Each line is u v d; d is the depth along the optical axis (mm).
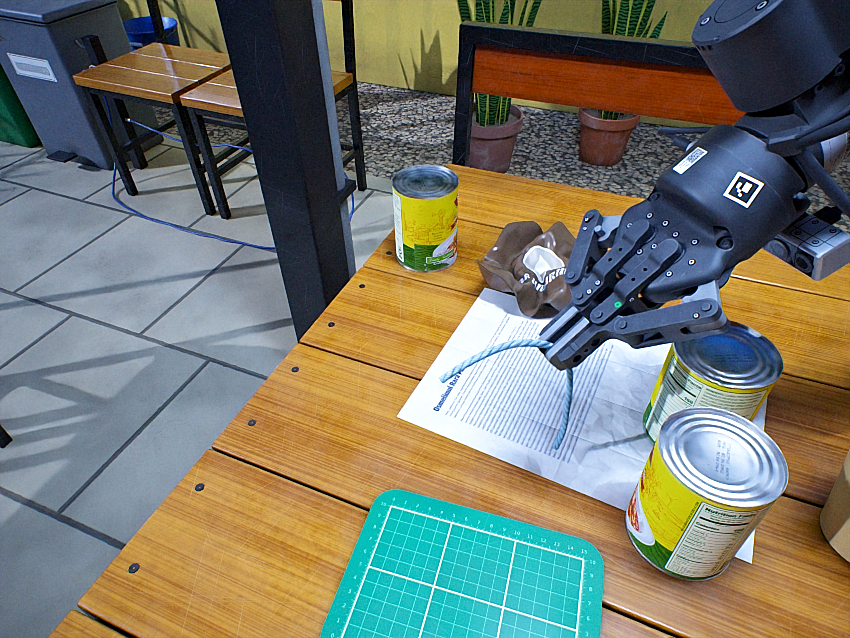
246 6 888
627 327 352
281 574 421
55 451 1372
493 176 855
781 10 289
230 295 1790
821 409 526
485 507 458
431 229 644
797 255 376
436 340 599
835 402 532
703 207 333
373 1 2808
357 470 485
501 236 681
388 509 454
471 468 484
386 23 2849
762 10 292
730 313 623
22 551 1194
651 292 357
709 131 353
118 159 2140
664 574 418
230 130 2678
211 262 1919
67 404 1478
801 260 375
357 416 527
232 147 2144
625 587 411
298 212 1124
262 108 998
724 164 330
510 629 389
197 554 434
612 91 1127
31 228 2083
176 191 2269
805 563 424
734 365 432
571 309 385
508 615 395
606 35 1088
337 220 1219
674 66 1065
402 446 502
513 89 1199
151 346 1628
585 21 2498
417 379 563
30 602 1120
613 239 404
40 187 2300
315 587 414
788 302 635
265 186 1115
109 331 1677
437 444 503
